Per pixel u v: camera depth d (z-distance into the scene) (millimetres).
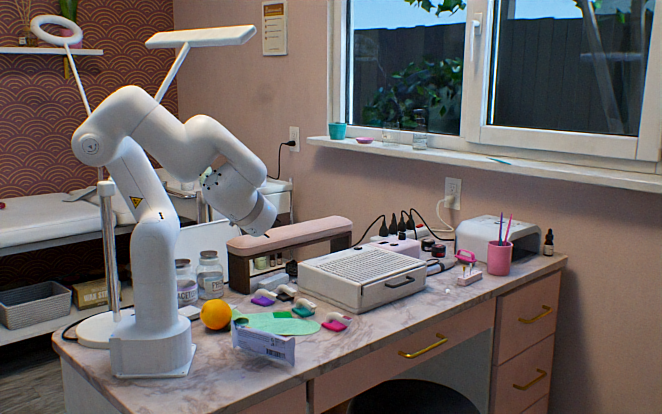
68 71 3093
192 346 1231
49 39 2419
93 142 1030
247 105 3054
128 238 3489
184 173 1067
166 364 1120
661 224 1699
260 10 2863
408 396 1515
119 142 1067
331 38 2579
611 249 1813
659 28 1638
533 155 1987
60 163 3156
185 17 3356
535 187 1964
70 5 2997
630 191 1747
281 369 1150
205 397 1050
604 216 1813
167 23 3430
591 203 1836
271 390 1095
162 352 1111
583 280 1892
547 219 1950
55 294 2863
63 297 2713
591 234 1851
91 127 1032
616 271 1812
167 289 1117
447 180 2210
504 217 2065
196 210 2500
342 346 1248
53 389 2539
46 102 3058
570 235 1901
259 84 2955
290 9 2706
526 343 1790
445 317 1448
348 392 1261
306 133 2754
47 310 2676
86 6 3112
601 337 1877
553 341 1918
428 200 2295
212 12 3157
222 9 3087
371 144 2383
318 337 1289
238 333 1211
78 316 2743
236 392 1067
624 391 1849
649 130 1695
